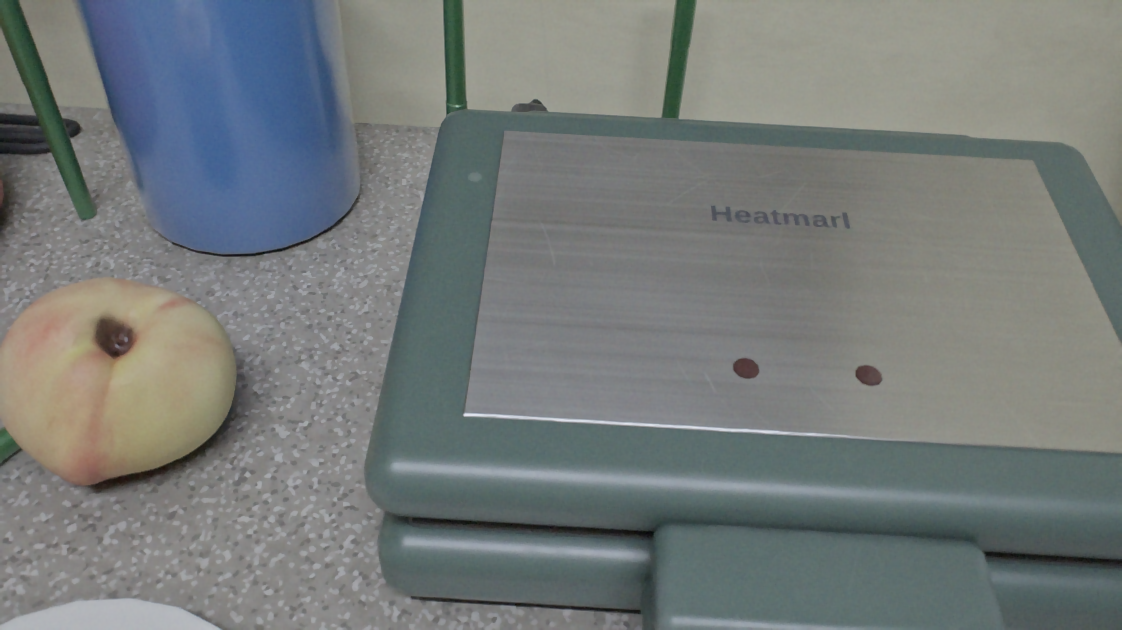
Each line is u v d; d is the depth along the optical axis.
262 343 0.425
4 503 0.354
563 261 0.324
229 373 0.353
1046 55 0.539
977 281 0.324
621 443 0.274
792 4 0.526
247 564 0.338
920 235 0.339
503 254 0.325
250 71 0.406
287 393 0.403
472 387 0.285
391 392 0.287
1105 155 0.583
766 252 0.330
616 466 0.269
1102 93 0.554
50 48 0.566
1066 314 0.314
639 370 0.292
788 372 0.293
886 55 0.544
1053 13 0.522
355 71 0.567
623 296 0.313
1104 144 0.578
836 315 0.311
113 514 0.353
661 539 0.267
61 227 0.485
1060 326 0.311
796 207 0.348
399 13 0.540
